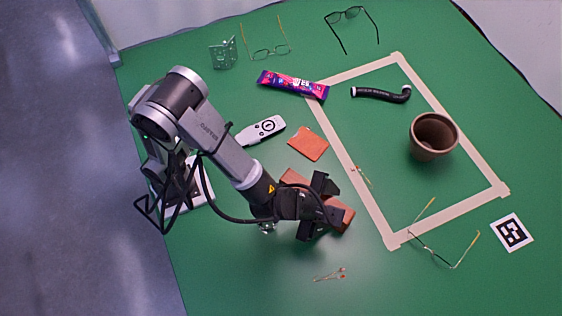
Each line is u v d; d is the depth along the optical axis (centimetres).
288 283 78.3
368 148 94.1
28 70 207.6
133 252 160.1
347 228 84.2
